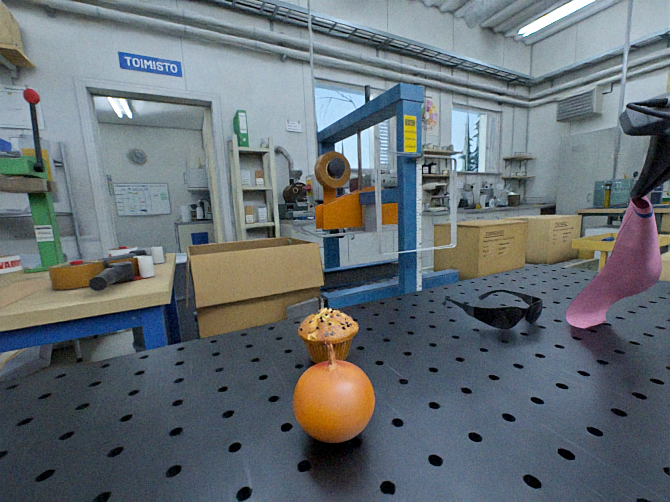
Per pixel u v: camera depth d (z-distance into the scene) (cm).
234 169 284.0
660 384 34.2
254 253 89.4
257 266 89.4
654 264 44.3
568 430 27.5
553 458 24.6
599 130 384.3
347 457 25.6
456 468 24.1
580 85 433.0
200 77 264.9
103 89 234.6
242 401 33.9
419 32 373.8
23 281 76.0
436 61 388.4
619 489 21.7
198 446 27.6
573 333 47.0
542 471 23.5
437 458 25.5
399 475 23.7
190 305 181.9
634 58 379.6
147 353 46.7
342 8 321.1
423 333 49.6
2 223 215.5
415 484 22.9
